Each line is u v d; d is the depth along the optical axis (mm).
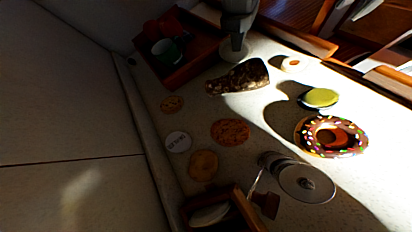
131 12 449
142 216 192
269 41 320
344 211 182
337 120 189
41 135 162
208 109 325
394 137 186
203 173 230
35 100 184
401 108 193
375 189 177
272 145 243
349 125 181
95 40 483
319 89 218
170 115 369
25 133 151
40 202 125
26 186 125
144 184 232
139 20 479
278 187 219
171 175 288
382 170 180
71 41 361
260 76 223
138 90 465
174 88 384
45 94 201
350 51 1009
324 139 216
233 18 190
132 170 232
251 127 269
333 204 188
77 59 327
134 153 263
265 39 326
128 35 510
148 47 526
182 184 288
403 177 171
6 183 117
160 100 406
